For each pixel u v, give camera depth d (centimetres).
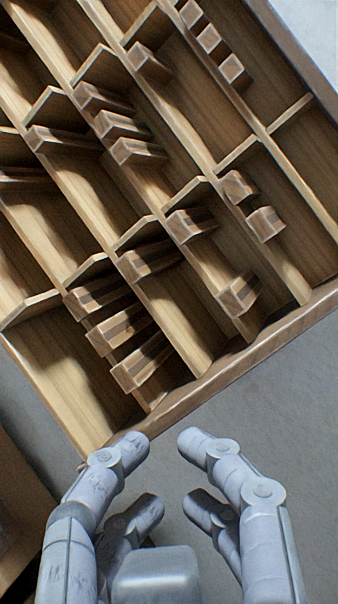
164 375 40.5
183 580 7.8
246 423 47.1
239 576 20.2
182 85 39.1
